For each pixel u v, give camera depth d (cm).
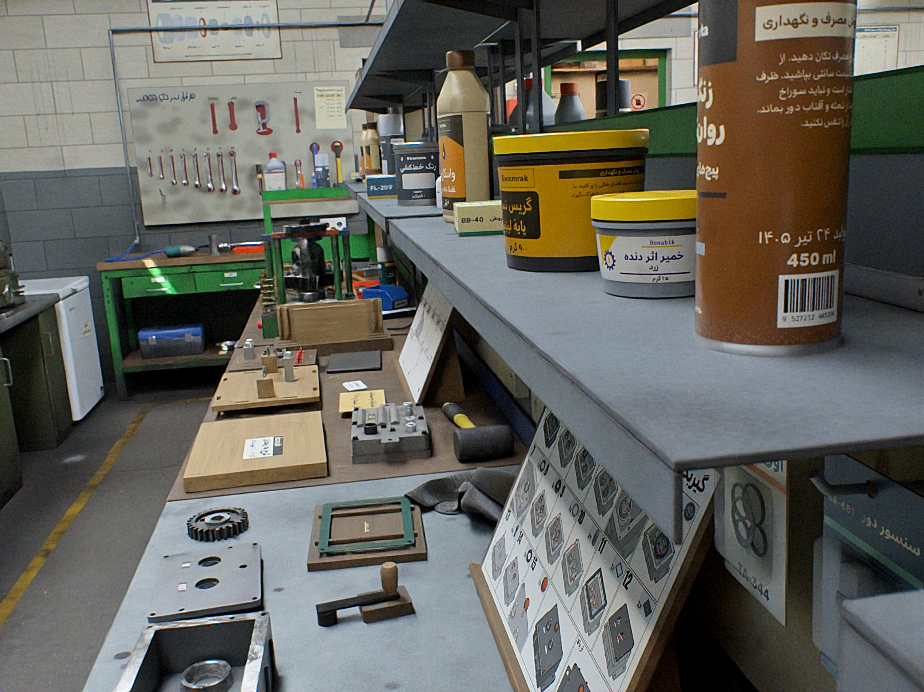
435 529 125.2
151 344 553.0
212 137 563.7
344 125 575.5
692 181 81.0
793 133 35.2
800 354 37.2
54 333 460.9
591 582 79.6
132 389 569.3
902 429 27.3
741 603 70.3
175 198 567.9
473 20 159.2
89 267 572.4
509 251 69.5
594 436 33.6
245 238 584.8
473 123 113.8
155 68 553.4
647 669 66.7
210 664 90.7
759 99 35.3
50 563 319.7
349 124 576.0
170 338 555.5
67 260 569.2
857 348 38.0
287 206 580.6
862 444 26.5
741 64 35.4
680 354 38.6
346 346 241.0
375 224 607.4
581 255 65.6
